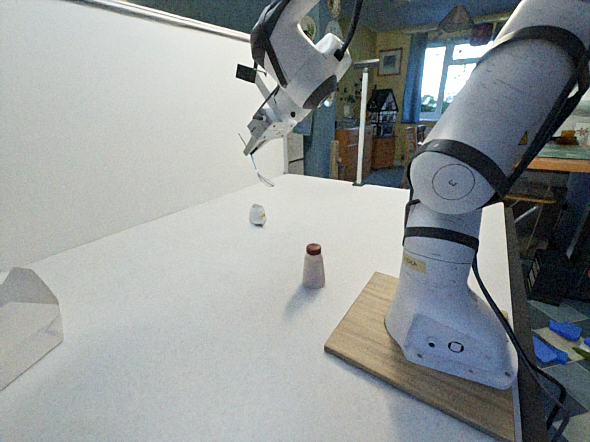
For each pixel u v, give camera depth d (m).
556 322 1.536
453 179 0.310
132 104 0.992
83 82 0.863
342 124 3.890
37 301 0.541
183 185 1.231
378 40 5.031
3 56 0.715
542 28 0.283
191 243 0.936
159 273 0.770
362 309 0.594
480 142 0.305
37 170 0.814
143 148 1.055
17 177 0.781
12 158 0.765
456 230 0.419
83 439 0.385
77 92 0.856
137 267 0.802
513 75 0.307
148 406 0.426
